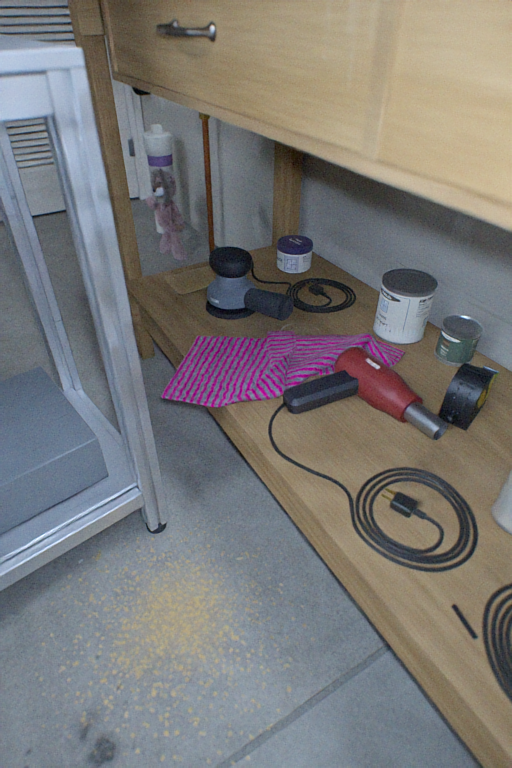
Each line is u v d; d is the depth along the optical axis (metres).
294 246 1.223
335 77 0.383
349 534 0.650
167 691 0.733
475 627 0.555
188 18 0.547
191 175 2.029
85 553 0.914
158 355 1.416
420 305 0.945
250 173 1.619
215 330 1.045
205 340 0.990
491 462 0.750
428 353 0.978
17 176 0.789
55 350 0.990
